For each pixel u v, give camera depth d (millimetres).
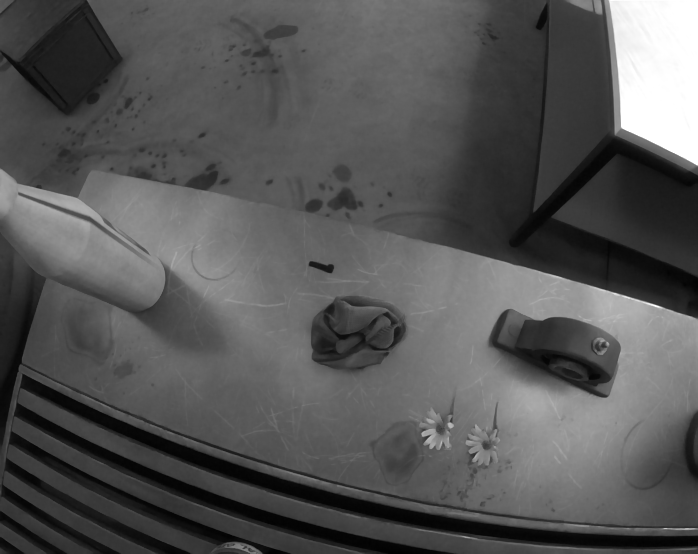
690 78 752
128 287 407
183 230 503
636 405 444
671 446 428
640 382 451
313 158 1533
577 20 1470
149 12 1787
